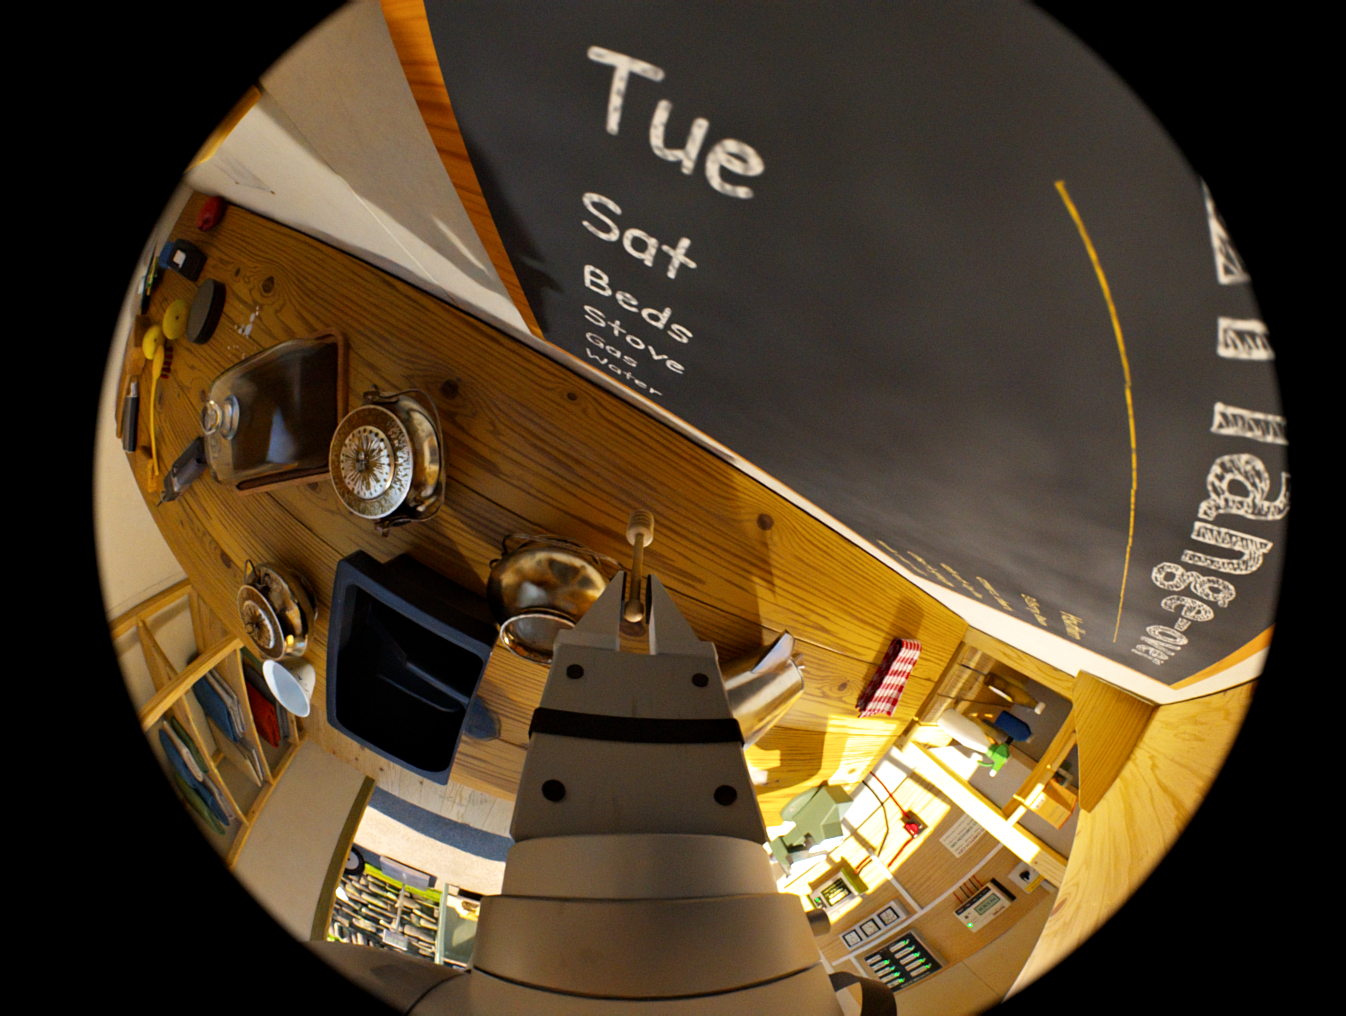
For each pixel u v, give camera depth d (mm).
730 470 377
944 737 687
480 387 294
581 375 332
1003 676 724
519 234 79
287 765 582
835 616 454
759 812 65
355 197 85
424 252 148
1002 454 60
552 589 247
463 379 288
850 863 999
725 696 108
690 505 370
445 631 220
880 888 773
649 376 173
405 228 116
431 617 216
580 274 92
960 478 85
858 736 534
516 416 309
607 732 85
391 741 224
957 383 52
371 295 237
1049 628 163
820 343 70
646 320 106
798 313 64
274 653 171
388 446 203
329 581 261
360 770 989
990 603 223
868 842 1027
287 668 199
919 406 68
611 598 174
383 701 261
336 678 189
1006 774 750
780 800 509
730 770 78
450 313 272
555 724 83
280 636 175
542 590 244
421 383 275
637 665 117
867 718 529
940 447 78
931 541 168
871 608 474
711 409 174
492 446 306
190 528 145
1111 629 81
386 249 165
